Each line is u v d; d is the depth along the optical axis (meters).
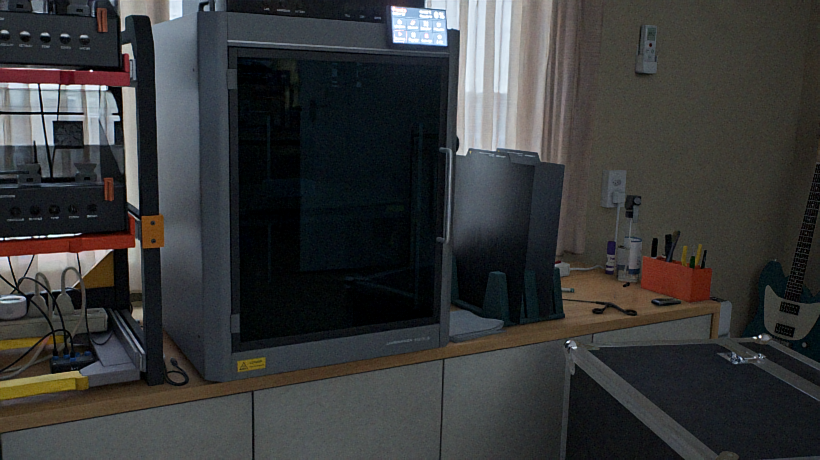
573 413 1.555
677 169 2.661
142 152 1.278
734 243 2.872
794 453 1.113
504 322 1.740
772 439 1.157
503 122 2.155
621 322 1.843
